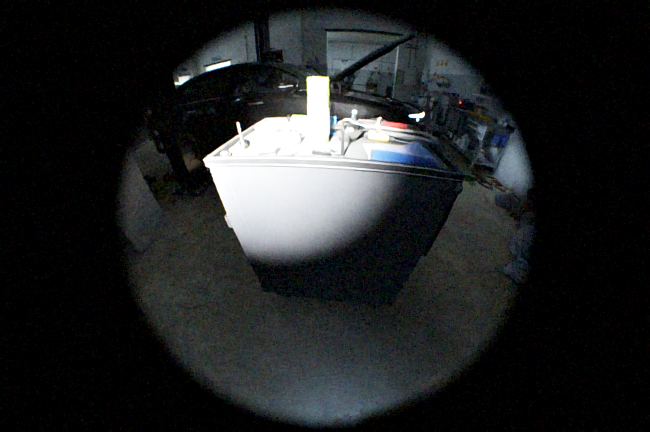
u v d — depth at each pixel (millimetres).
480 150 2488
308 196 520
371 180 462
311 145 548
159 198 1996
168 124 1500
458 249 1401
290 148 532
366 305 1091
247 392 689
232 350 851
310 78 431
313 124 516
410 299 1105
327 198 517
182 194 2012
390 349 877
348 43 7955
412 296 1120
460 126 3572
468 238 1492
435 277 1216
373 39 6772
